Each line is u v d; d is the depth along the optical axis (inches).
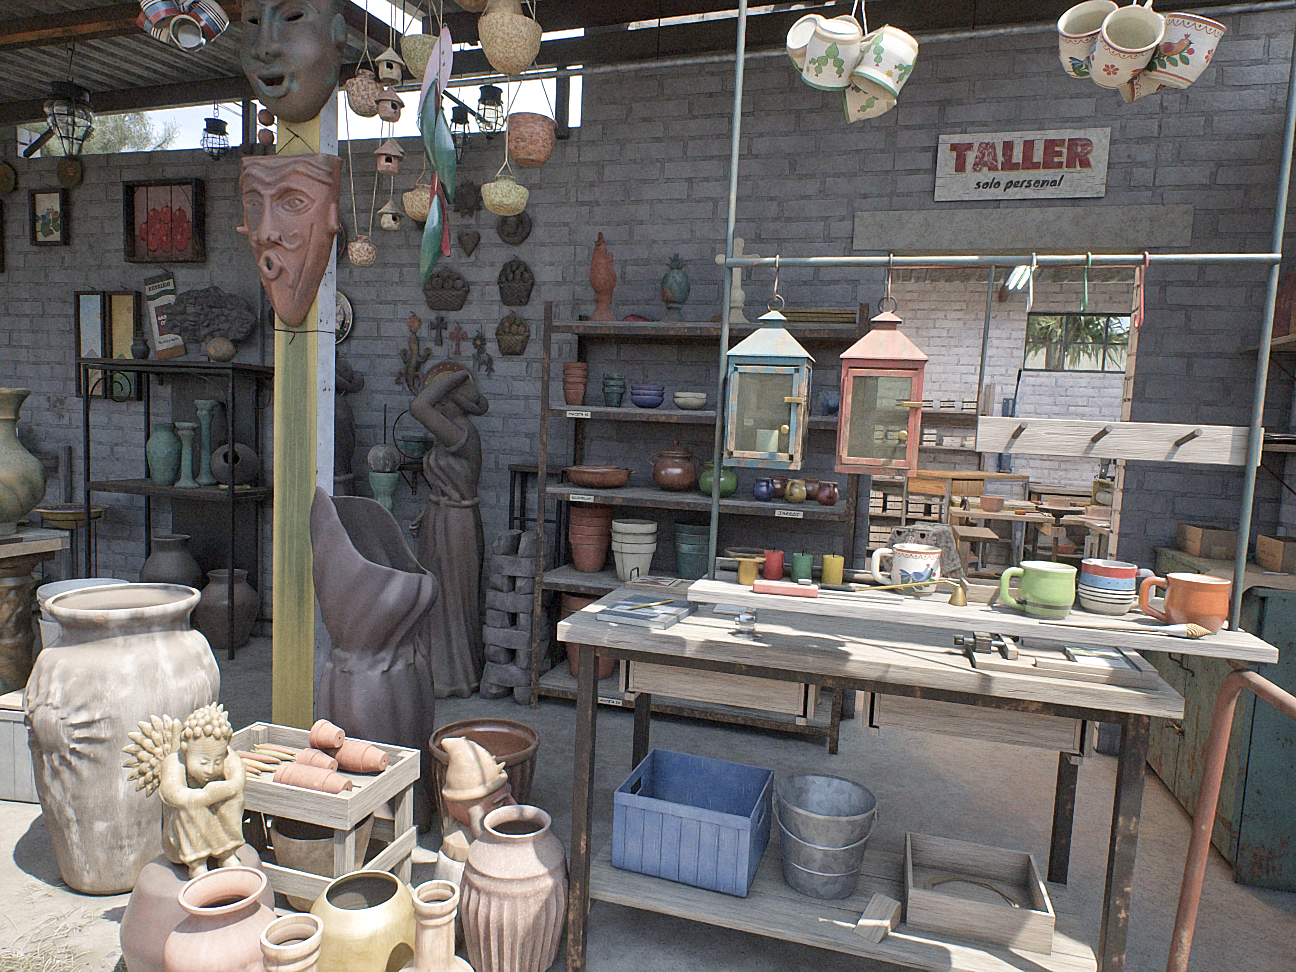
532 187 157.63
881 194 140.18
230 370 159.55
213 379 178.64
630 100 151.02
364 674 94.10
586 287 155.94
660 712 146.55
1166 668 122.66
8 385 198.41
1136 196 129.61
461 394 148.65
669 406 153.16
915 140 137.98
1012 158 133.61
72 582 109.67
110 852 83.28
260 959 62.86
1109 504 239.13
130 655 82.35
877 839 104.43
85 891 84.40
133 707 81.18
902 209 139.39
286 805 79.27
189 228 179.49
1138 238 129.69
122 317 186.33
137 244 183.76
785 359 54.57
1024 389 329.79
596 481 142.55
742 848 75.53
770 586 55.34
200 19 101.43
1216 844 101.32
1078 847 104.78
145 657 82.93
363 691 93.66
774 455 55.19
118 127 355.26
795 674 68.29
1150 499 132.19
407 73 158.66
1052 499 212.13
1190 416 129.84
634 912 86.45
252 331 176.23
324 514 90.95
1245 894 95.49
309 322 102.50
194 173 178.88
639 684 76.43
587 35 148.24
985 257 52.76
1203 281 128.05
